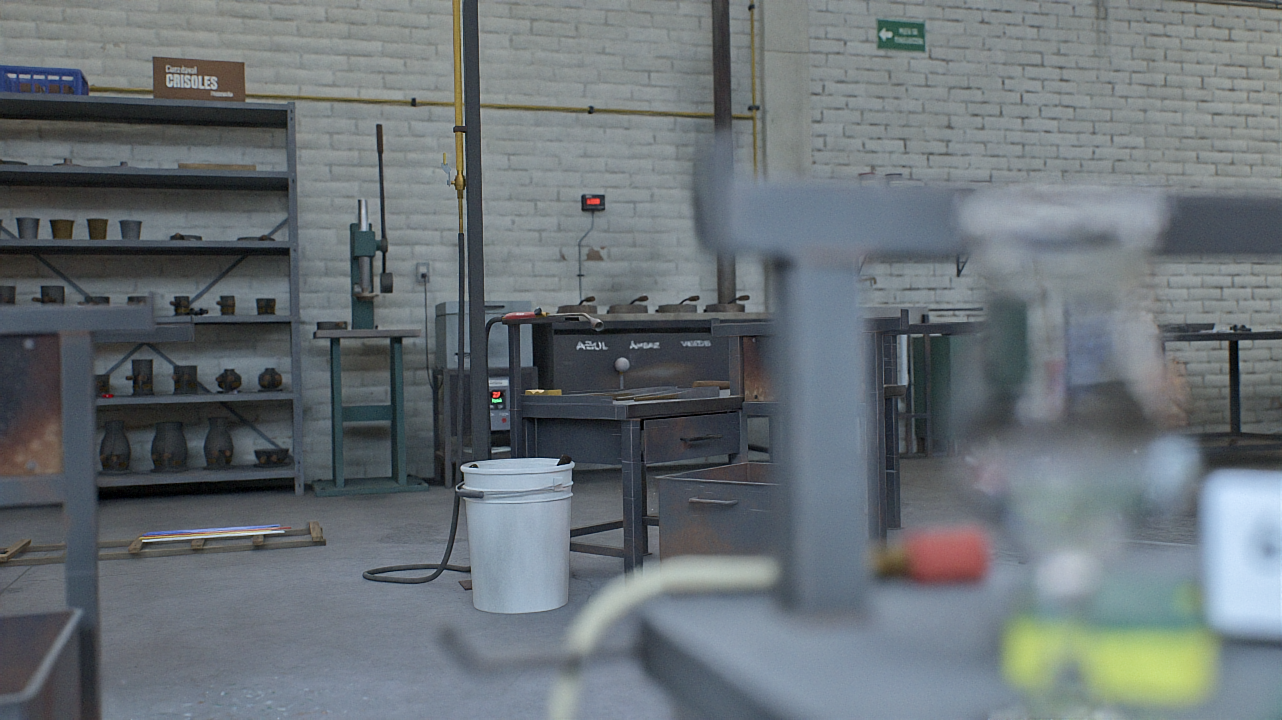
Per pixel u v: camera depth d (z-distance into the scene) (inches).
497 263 257.47
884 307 271.14
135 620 118.02
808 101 277.88
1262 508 20.32
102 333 97.15
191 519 193.32
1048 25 300.48
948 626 22.32
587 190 263.71
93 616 64.42
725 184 22.09
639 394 136.70
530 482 116.88
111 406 234.04
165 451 225.57
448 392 230.43
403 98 251.83
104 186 232.94
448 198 254.57
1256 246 25.76
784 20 276.18
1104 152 305.28
